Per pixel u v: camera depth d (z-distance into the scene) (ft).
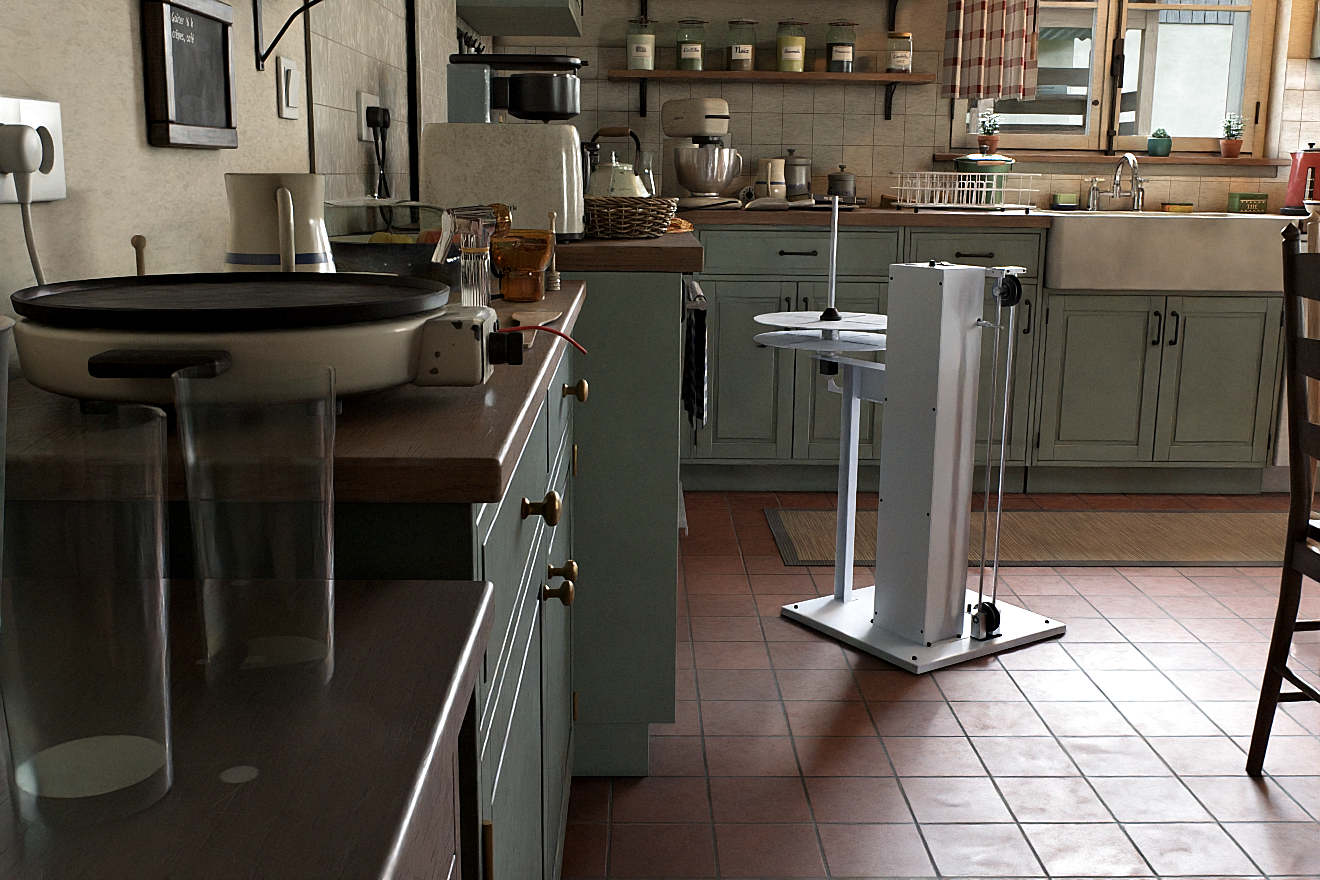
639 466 6.973
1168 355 13.600
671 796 7.116
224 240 5.260
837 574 10.202
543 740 4.646
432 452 2.541
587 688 7.222
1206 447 13.806
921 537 9.140
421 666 1.969
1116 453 13.803
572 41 14.717
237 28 5.398
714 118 13.352
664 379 6.881
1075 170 15.090
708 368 13.554
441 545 2.589
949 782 7.309
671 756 7.605
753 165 14.998
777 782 7.292
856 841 6.652
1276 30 15.111
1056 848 6.595
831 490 13.989
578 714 7.252
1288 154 15.063
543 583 4.595
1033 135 15.324
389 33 8.571
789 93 14.843
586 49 14.712
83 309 2.669
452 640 2.079
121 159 4.194
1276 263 13.288
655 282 6.778
